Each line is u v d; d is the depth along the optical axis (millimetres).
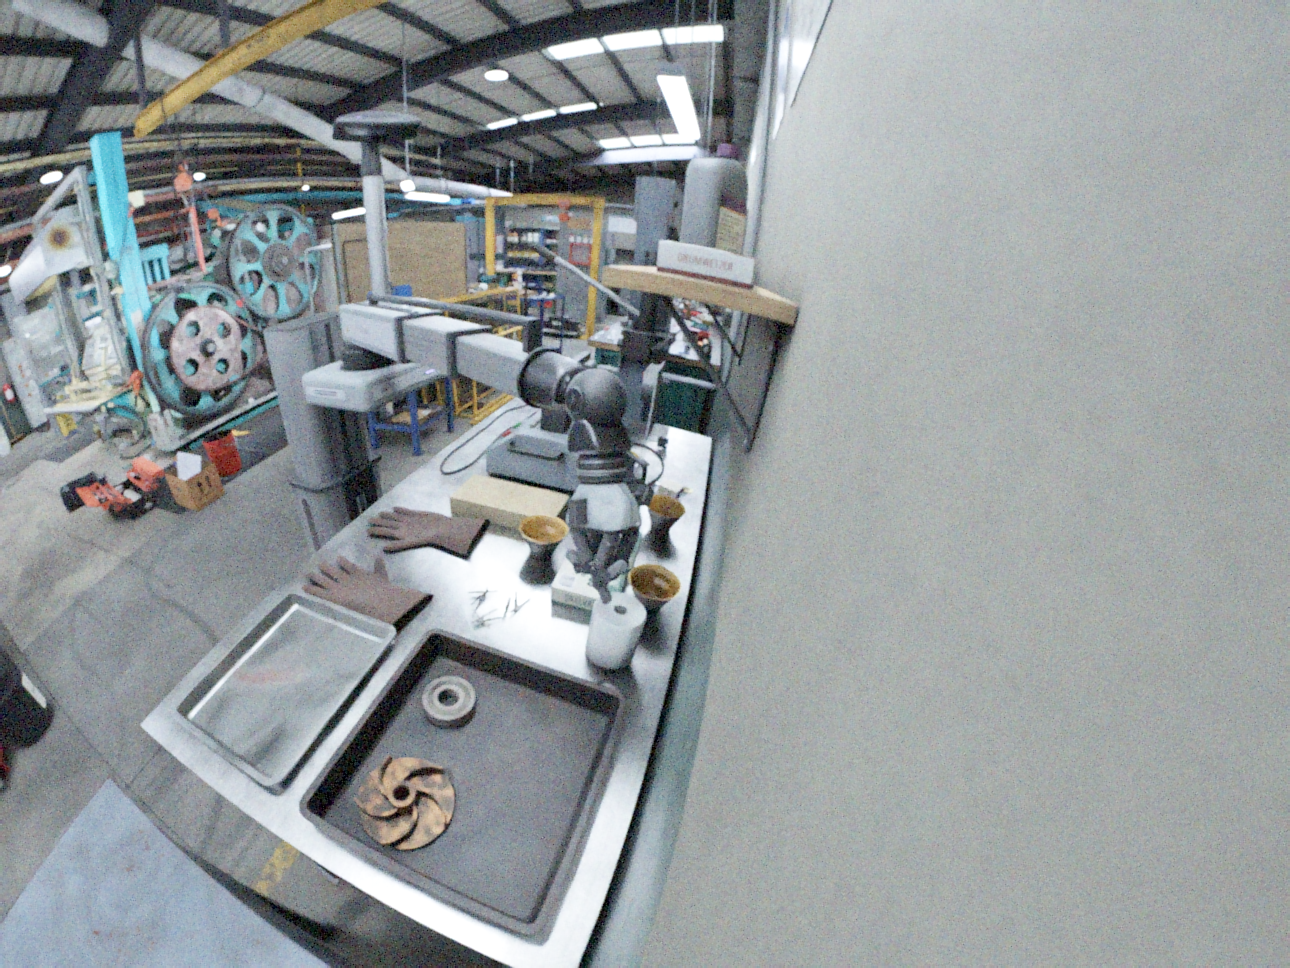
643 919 286
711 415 2049
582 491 516
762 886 138
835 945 80
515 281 4451
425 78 4081
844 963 73
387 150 6199
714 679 377
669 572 738
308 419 1137
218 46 2178
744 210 457
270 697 624
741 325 1058
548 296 4386
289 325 990
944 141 56
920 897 60
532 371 509
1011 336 53
